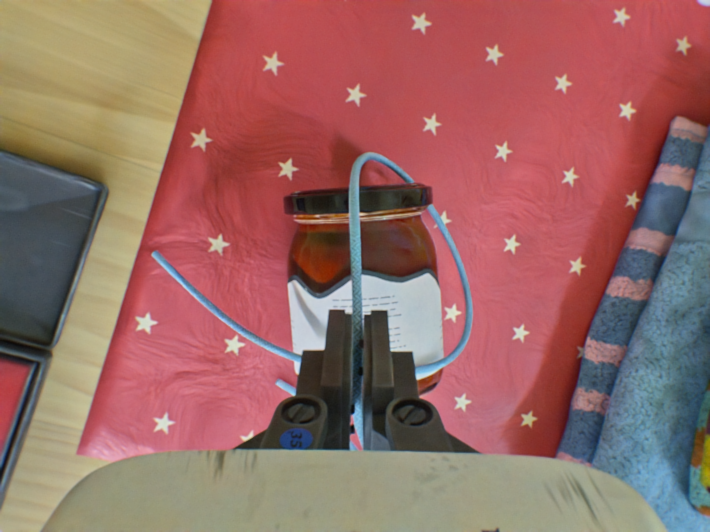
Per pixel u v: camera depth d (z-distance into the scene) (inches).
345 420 5.83
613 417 11.38
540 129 11.70
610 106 12.01
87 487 3.90
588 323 12.37
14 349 9.29
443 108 11.18
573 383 12.43
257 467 4.01
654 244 11.89
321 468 4.00
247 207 10.49
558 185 11.91
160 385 10.44
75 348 10.06
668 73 12.26
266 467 4.01
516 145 11.61
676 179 11.87
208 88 10.15
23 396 9.57
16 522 10.10
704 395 11.59
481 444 12.05
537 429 12.33
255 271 10.63
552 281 12.08
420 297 8.93
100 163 9.88
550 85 11.66
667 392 11.21
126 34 9.78
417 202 8.83
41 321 9.78
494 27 11.27
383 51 10.79
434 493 3.81
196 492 3.82
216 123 10.24
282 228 10.66
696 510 11.67
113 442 10.34
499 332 11.91
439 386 11.71
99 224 9.96
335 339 6.33
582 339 12.38
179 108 10.09
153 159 10.06
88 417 10.21
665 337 11.34
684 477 11.67
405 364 6.47
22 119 9.54
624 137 12.16
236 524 3.59
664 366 11.27
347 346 6.30
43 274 9.72
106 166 9.90
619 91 12.03
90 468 10.30
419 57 10.97
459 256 10.62
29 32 9.45
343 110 10.72
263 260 10.64
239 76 10.25
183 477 3.94
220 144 10.29
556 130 11.78
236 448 5.30
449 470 3.99
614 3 11.82
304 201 8.77
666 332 11.35
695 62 12.38
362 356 6.94
